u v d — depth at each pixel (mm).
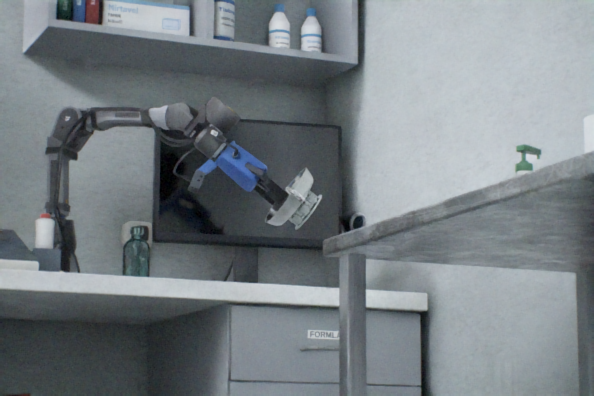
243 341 3145
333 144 3725
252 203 3641
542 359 2911
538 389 2916
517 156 3054
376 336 3272
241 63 3734
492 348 3088
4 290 2955
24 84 3649
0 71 3630
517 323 3005
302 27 3867
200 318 3316
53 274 2973
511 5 3121
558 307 2873
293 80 3896
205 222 3601
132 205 3710
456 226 2209
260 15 3940
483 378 3112
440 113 3375
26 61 3661
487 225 2199
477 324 3152
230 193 3630
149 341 3647
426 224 2199
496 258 2545
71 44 3572
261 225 3637
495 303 3090
